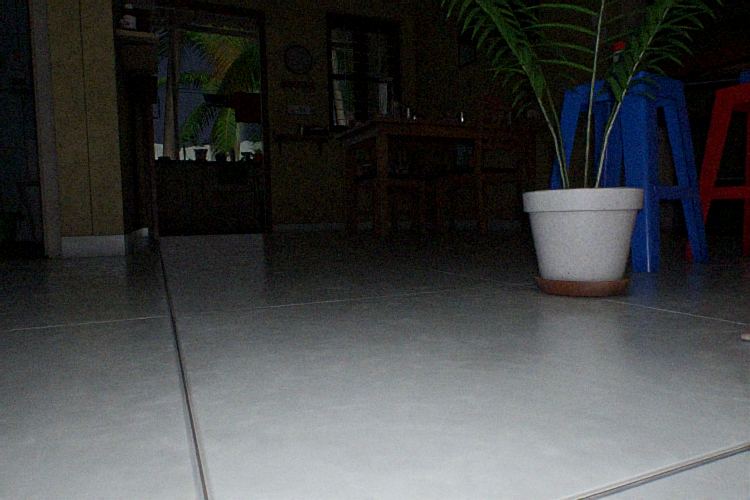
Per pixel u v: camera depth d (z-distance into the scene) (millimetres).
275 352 511
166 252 2230
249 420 339
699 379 401
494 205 4362
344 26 5264
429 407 355
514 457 279
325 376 430
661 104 1313
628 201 775
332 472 267
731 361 447
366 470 269
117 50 2257
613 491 243
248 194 6948
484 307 734
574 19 3456
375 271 1254
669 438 299
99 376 444
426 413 345
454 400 368
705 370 423
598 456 278
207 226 6756
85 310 784
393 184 3823
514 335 560
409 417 338
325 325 635
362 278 1116
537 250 863
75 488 257
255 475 266
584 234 788
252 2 4793
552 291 834
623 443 293
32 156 4004
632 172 1156
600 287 795
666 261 1340
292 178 5027
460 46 4709
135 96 3268
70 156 1994
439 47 5059
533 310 703
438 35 5066
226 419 342
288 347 530
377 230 3778
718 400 356
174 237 4343
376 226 3773
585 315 661
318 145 5116
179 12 6604
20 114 4108
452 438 305
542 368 439
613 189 765
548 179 3753
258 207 7011
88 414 357
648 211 1127
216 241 3299
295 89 4995
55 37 1955
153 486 257
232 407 364
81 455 294
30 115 4135
